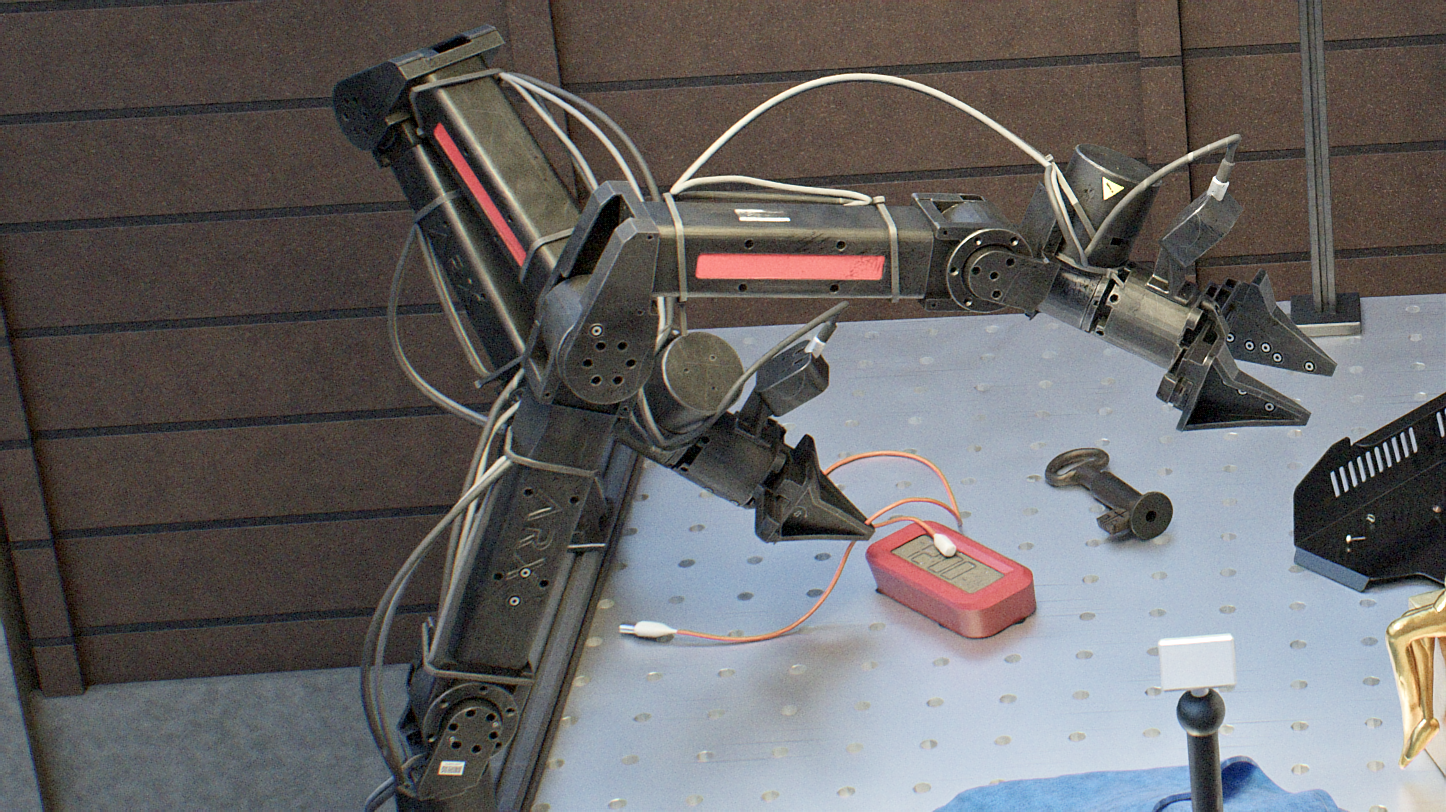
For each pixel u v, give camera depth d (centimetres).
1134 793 237.9
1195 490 280.7
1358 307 305.6
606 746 251.9
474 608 227.8
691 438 253.5
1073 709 253.3
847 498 265.2
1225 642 199.2
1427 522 273.3
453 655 228.7
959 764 247.8
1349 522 273.7
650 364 224.4
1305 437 287.7
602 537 271.1
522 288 266.3
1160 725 251.0
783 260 227.3
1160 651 199.0
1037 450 287.7
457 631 228.8
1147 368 299.7
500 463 225.4
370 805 231.6
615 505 275.4
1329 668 256.7
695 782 247.3
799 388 257.4
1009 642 261.7
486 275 265.0
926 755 248.9
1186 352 231.7
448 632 226.6
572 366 222.3
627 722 254.5
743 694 257.1
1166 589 267.4
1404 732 242.2
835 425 293.0
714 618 266.7
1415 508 275.4
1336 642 259.7
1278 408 234.4
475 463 228.7
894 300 231.6
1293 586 267.0
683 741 252.0
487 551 227.3
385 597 222.4
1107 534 275.1
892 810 243.2
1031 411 293.7
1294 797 236.9
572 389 222.9
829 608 267.2
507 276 265.9
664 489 284.7
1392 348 301.0
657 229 221.7
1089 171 234.6
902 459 287.3
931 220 231.6
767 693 257.0
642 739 252.5
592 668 261.2
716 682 258.7
